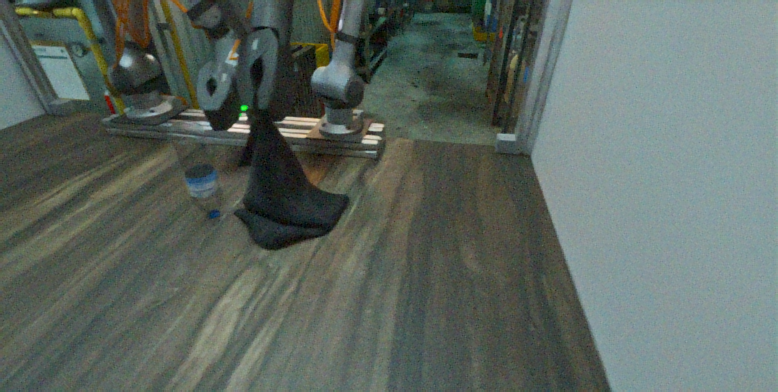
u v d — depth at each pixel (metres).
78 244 0.576
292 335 0.442
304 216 0.599
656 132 0.358
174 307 0.476
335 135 0.813
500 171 0.784
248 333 0.444
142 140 0.895
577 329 0.454
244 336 0.441
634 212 0.382
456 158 0.832
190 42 1.782
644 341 0.343
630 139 0.406
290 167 0.609
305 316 0.466
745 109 0.255
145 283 0.509
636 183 0.384
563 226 0.584
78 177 0.746
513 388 0.391
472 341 0.438
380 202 0.682
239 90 0.539
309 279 0.519
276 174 0.579
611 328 0.404
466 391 0.388
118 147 0.861
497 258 0.559
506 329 0.453
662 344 0.317
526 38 2.005
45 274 0.522
